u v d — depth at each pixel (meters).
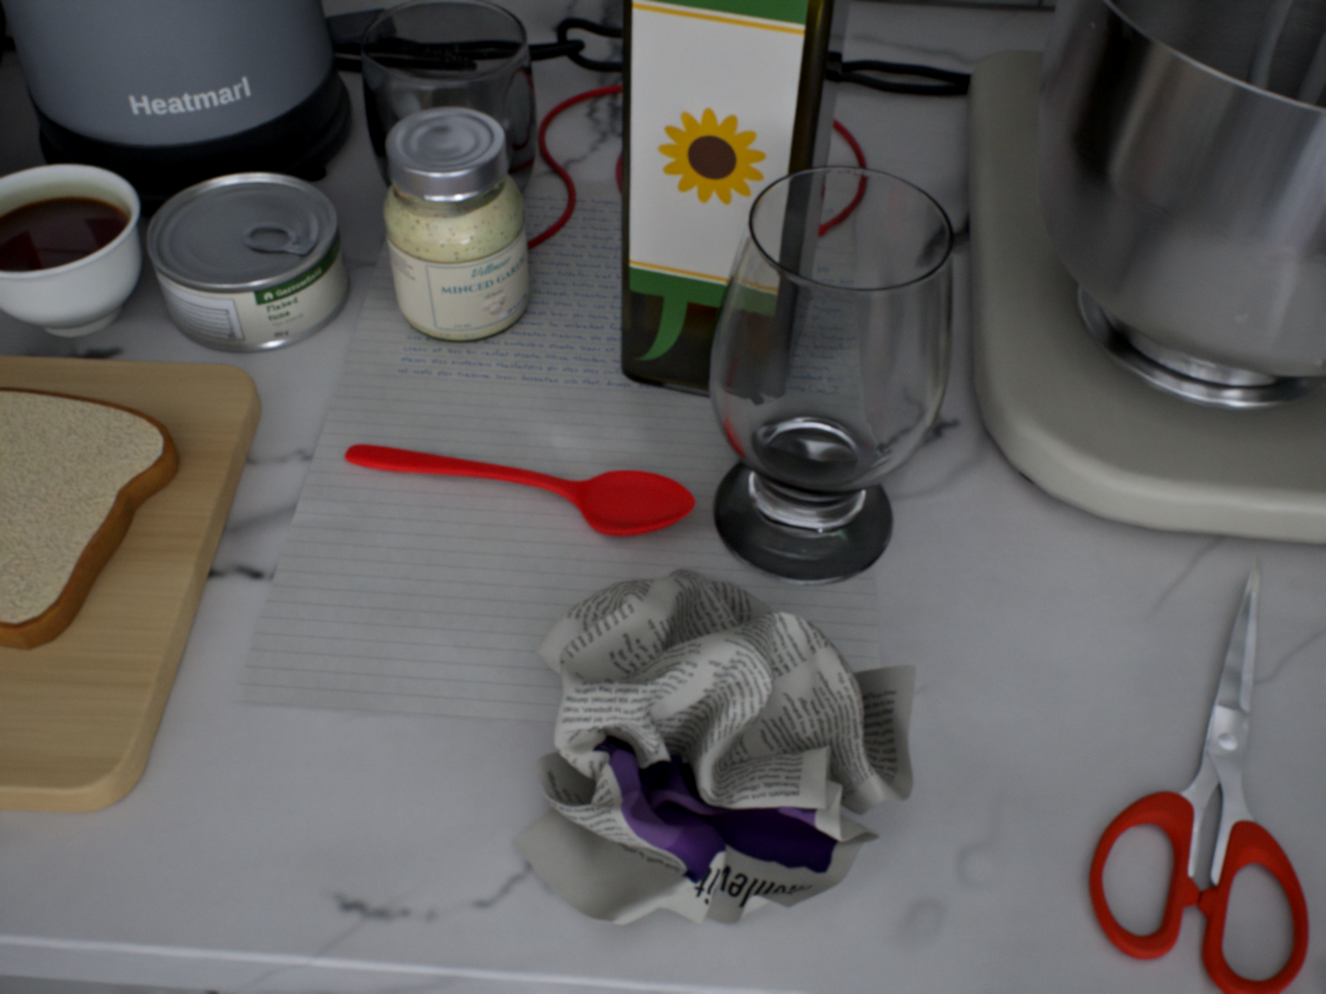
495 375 0.591
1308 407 0.544
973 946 0.421
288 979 0.422
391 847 0.438
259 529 0.528
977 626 0.506
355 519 0.532
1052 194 0.513
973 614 0.510
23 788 0.431
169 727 0.466
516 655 0.490
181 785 0.451
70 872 0.428
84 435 0.520
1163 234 0.460
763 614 0.452
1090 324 0.570
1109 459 0.521
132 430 0.523
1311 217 0.425
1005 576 0.523
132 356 0.594
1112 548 0.534
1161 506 0.517
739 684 0.438
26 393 0.535
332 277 0.602
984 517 0.544
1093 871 0.433
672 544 0.528
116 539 0.496
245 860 0.433
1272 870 0.437
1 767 0.435
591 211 0.675
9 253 0.579
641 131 0.487
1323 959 0.421
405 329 0.610
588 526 0.533
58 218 0.596
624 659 0.440
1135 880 0.437
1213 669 0.496
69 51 0.594
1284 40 0.575
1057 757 0.468
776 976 0.412
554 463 0.556
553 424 0.571
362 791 0.451
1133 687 0.489
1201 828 0.447
